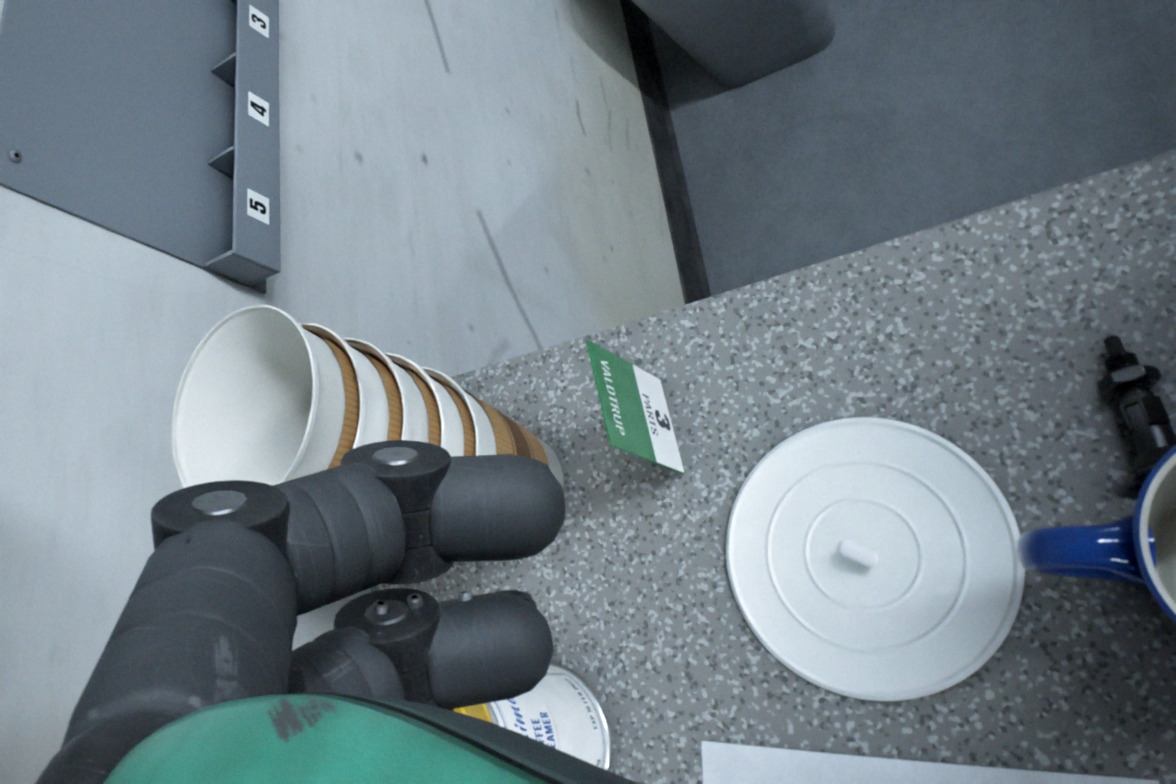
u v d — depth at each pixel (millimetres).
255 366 433
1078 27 1174
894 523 399
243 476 422
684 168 1528
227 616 110
